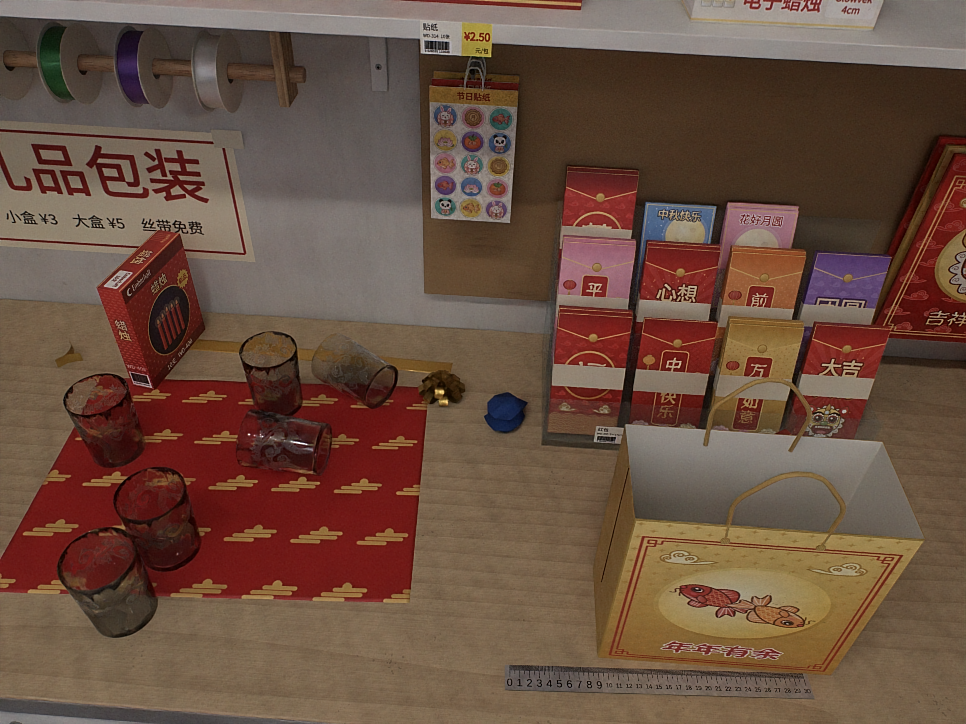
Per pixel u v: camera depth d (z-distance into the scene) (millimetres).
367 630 812
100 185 1066
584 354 965
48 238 1131
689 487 777
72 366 1101
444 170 932
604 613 769
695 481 771
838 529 796
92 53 865
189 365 1110
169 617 816
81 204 1088
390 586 851
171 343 1087
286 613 824
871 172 971
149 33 824
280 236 1108
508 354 1151
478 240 1074
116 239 1124
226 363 1116
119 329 1002
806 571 674
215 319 1190
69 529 894
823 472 750
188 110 989
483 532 910
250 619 817
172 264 1053
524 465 989
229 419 1033
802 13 710
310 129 996
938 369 1157
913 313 1025
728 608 720
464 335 1181
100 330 1162
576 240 955
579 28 698
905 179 974
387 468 978
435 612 830
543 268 1098
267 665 780
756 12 712
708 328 942
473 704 757
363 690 764
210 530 899
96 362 1109
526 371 1124
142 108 992
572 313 943
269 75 833
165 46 863
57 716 802
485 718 747
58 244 1137
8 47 846
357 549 886
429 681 773
